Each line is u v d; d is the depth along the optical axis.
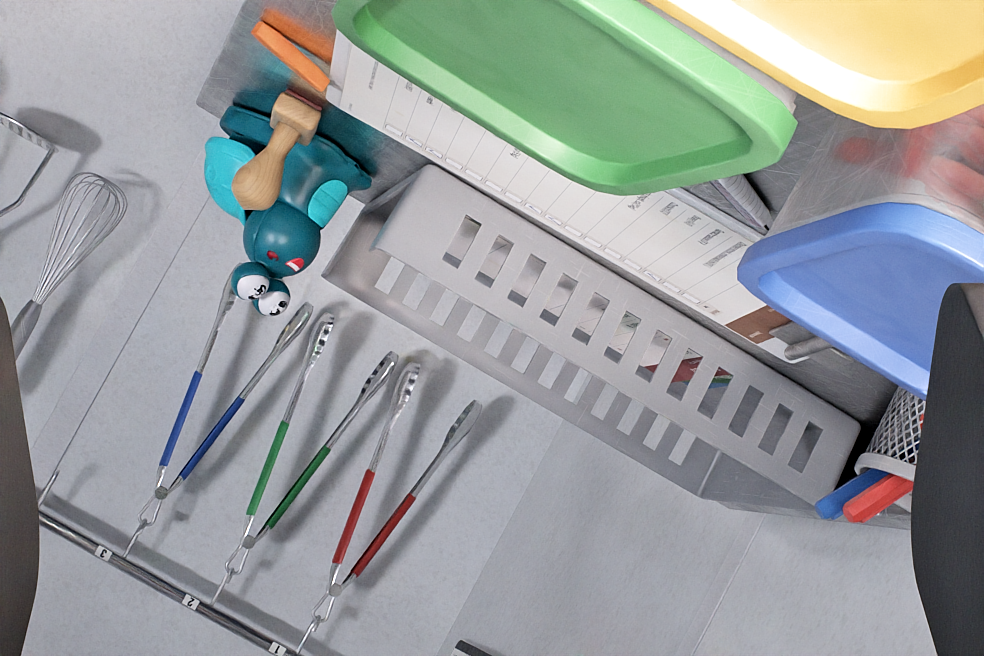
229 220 2.170
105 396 2.131
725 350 1.272
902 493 0.875
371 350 2.201
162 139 2.156
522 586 2.028
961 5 0.417
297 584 2.171
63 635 2.109
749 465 1.270
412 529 2.203
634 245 1.148
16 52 2.122
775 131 0.539
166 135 2.157
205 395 2.156
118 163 2.144
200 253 2.161
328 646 2.176
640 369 1.507
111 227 2.085
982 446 0.108
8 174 2.116
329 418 2.187
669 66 0.529
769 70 0.492
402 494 2.202
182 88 2.164
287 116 1.243
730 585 1.490
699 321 1.266
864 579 1.273
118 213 2.064
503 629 2.007
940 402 0.117
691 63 0.527
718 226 1.015
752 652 1.380
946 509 0.116
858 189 0.856
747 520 1.525
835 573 1.321
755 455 1.272
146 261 2.145
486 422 2.228
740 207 0.936
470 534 2.218
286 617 2.166
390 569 2.195
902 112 0.471
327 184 1.335
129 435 2.135
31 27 2.127
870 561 1.279
